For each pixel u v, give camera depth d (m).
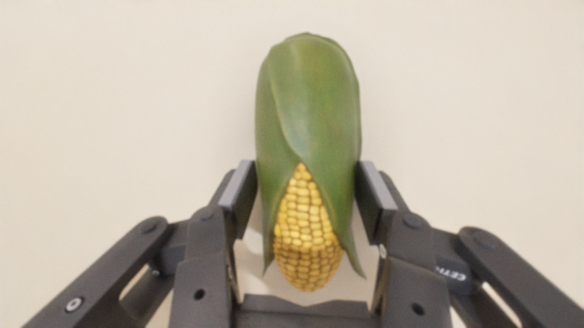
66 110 0.156
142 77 0.154
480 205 0.144
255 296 0.052
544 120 0.144
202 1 0.154
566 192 0.142
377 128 0.147
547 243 0.142
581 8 0.144
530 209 0.143
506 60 0.145
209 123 0.152
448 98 0.146
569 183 0.142
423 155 0.146
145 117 0.154
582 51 0.143
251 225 0.149
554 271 0.141
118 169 0.154
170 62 0.154
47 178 0.155
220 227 0.069
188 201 0.151
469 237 0.062
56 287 0.154
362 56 0.149
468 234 0.063
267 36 0.151
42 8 0.158
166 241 0.070
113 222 0.153
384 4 0.149
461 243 0.061
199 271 0.051
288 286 0.148
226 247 0.062
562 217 0.142
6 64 0.158
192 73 0.153
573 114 0.143
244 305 0.050
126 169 0.153
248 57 0.152
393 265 0.050
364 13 0.149
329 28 0.150
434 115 0.146
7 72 0.158
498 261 0.055
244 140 0.151
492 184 0.144
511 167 0.144
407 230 0.065
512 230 0.143
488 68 0.145
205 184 0.151
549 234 0.142
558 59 0.144
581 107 0.143
